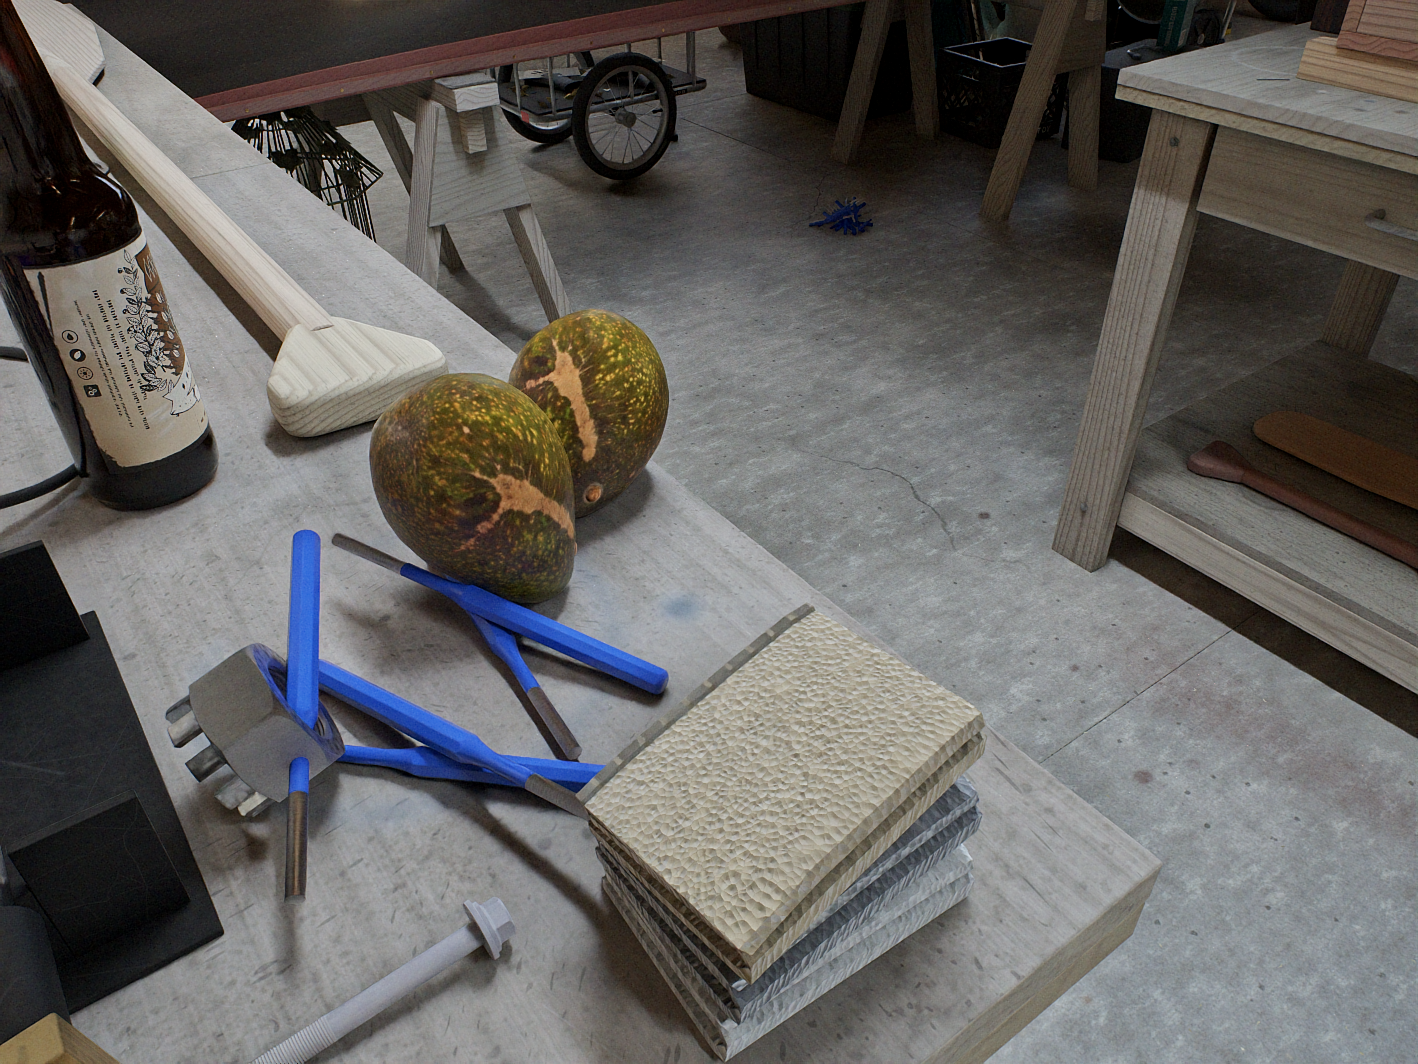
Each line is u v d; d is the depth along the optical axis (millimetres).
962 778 302
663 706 386
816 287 2841
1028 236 3110
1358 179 1277
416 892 325
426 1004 296
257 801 334
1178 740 1552
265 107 1904
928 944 309
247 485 505
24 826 343
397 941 312
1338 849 1398
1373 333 2100
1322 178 1310
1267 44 1520
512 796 354
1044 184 3466
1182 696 1623
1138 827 1430
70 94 986
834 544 1938
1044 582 1844
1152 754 1532
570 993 298
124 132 866
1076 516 1840
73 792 354
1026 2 3096
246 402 568
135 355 450
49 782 358
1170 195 1481
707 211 3306
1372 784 1484
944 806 295
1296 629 1741
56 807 349
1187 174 1450
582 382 447
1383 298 2044
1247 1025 1210
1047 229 3152
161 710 388
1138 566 1877
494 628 407
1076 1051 1189
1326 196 1314
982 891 323
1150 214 1517
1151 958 1277
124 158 843
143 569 454
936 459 2161
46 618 400
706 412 2323
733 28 4991
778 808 266
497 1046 287
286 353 550
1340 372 2062
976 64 3669
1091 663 1683
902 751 273
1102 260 2963
